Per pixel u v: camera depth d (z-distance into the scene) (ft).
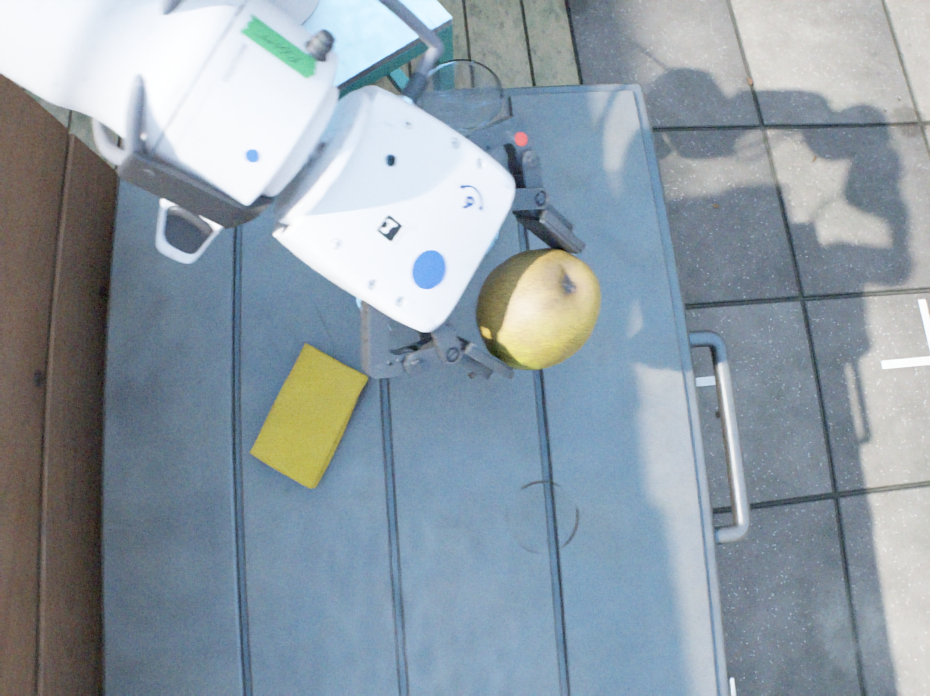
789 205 4.167
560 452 1.818
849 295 4.039
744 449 3.822
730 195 4.191
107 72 0.661
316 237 0.887
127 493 1.816
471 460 1.819
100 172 2.394
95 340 2.307
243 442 1.843
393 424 1.845
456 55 4.467
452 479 1.808
